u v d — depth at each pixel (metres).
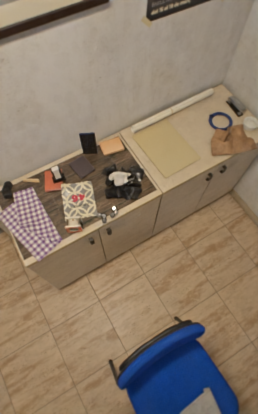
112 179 1.377
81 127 1.408
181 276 1.975
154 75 1.381
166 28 1.190
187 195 1.676
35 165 1.457
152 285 1.948
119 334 1.817
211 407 1.277
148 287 1.942
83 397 1.672
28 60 0.989
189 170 1.472
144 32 1.148
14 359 1.755
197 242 2.080
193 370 1.348
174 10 1.137
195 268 1.999
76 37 1.013
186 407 1.282
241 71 1.588
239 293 1.927
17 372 1.725
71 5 0.898
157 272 1.986
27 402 1.661
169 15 1.145
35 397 1.672
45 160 1.467
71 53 1.054
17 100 1.095
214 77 1.658
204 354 1.376
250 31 1.421
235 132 1.556
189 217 2.164
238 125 1.555
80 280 1.960
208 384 1.323
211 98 1.686
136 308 1.884
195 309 1.883
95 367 1.738
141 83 1.378
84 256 1.588
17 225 1.335
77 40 1.025
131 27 1.098
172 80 1.482
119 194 1.366
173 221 2.006
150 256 2.034
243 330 1.830
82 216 1.356
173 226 2.132
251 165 1.882
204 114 1.633
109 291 1.930
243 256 2.037
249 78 1.562
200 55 1.438
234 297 1.916
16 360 1.753
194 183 1.563
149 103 1.536
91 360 1.754
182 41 1.297
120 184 1.373
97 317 1.860
